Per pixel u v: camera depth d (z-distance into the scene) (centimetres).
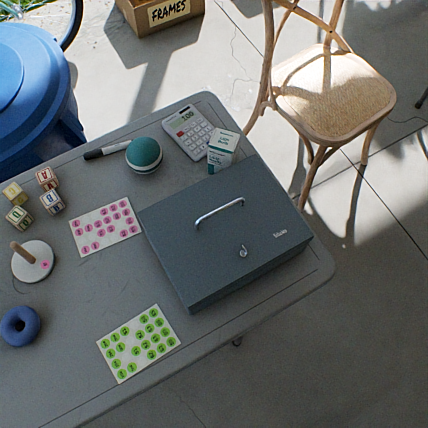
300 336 156.9
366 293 163.6
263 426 143.5
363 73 151.4
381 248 171.7
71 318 87.4
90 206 98.6
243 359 153.5
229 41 222.8
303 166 188.8
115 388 81.3
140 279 91.0
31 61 119.1
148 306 88.4
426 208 179.4
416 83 210.2
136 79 211.7
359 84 147.3
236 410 145.9
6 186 101.2
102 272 91.7
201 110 110.5
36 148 115.4
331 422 143.6
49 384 81.6
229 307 88.2
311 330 157.8
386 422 143.1
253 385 149.5
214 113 110.0
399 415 143.9
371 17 231.5
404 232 174.6
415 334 156.3
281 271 91.5
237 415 145.2
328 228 175.8
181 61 216.7
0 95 112.5
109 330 86.3
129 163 96.9
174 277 81.7
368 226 176.0
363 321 158.9
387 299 162.4
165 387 149.4
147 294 89.5
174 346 84.7
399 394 147.1
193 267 82.5
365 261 169.3
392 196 182.0
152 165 96.5
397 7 235.7
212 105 111.2
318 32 225.8
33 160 114.7
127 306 88.4
